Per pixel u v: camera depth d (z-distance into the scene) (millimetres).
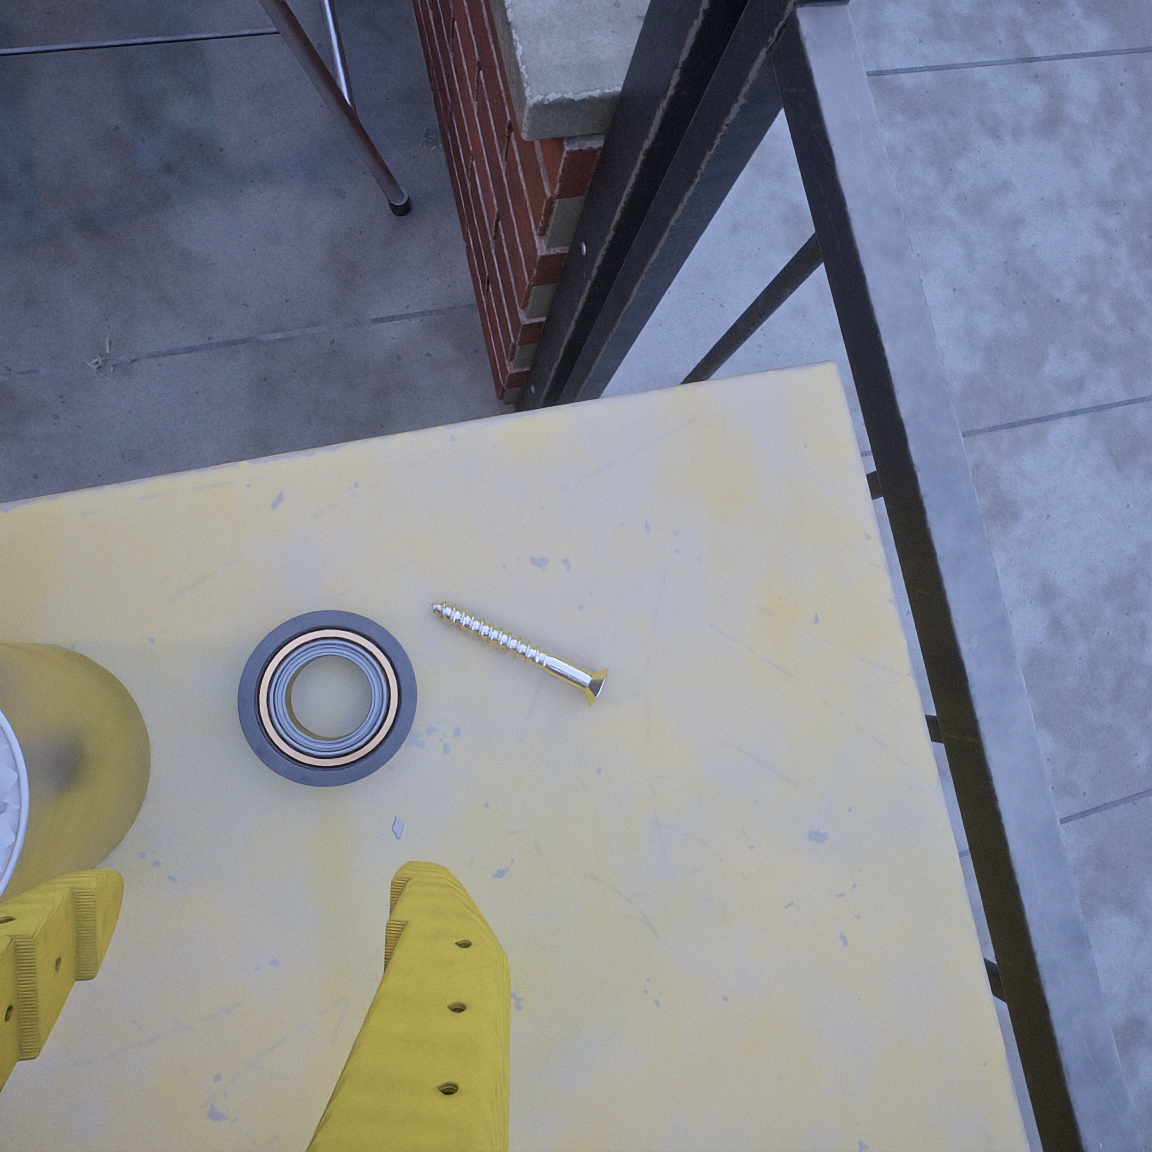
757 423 195
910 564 328
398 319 1118
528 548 182
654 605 186
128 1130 155
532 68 498
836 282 337
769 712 188
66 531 165
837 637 193
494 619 179
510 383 1031
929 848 192
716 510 191
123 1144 155
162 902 161
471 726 176
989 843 313
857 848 188
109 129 1075
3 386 1018
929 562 315
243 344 1077
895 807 191
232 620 169
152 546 168
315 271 1105
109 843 152
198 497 170
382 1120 62
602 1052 173
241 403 1069
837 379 200
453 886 98
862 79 326
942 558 310
